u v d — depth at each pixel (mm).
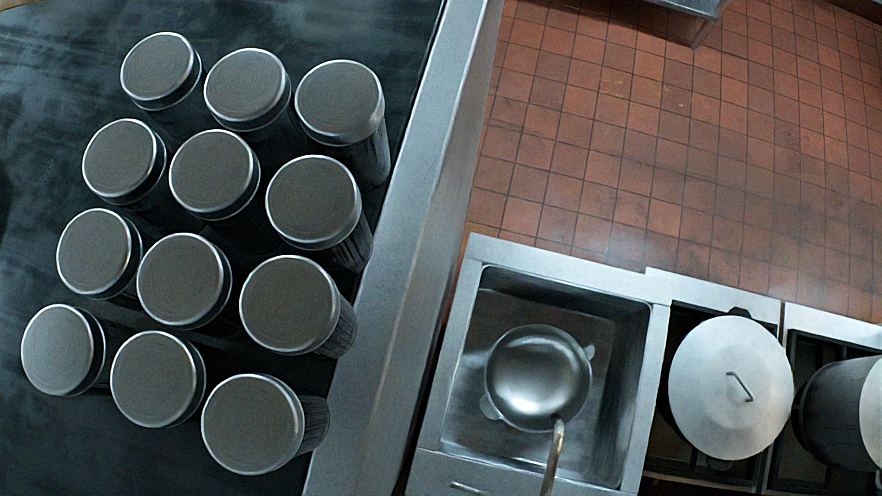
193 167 292
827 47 2598
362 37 435
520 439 1413
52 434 338
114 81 420
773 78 2513
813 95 2498
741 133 2411
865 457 1188
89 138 405
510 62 2471
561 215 2267
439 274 805
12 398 344
